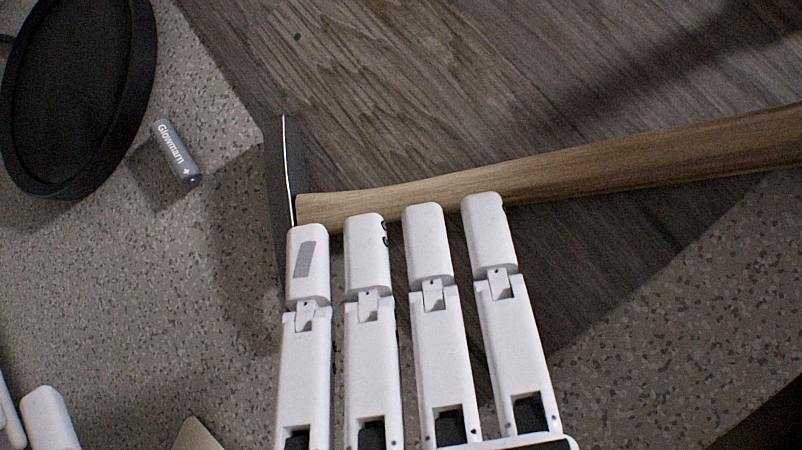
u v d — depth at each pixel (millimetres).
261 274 304
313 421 140
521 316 151
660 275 227
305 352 155
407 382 268
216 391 312
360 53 286
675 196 224
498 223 172
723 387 213
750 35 214
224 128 321
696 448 215
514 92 254
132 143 352
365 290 169
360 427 142
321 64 295
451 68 267
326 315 165
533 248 247
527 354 142
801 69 204
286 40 305
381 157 278
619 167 217
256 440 300
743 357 210
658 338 225
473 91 262
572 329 238
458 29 266
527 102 251
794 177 206
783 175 208
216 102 324
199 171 319
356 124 285
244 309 307
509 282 163
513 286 158
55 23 378
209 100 327
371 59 284
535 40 251
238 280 310
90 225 365
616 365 231
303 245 180
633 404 227
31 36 394
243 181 312
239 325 308
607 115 237
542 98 249
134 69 329
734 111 216
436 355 147
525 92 252
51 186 360
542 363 140
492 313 153
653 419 223
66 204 378
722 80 218
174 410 325
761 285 210
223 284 314
